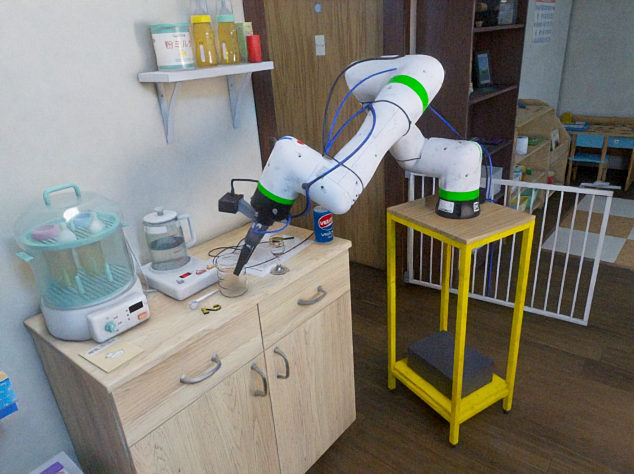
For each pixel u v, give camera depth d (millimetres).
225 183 1672
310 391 1592
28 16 1112
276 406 1461
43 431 1353
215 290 1311
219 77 1558
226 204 1167
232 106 1618
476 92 2718
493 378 1920
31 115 1159
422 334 2474
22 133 1152
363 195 3023
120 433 1064
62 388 1256
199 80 1502
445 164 1561
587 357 2230
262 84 1699
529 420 1901
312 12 2781
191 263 1386
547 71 4310
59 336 1133
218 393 1249
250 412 1369
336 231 3290
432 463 1743
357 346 2415
